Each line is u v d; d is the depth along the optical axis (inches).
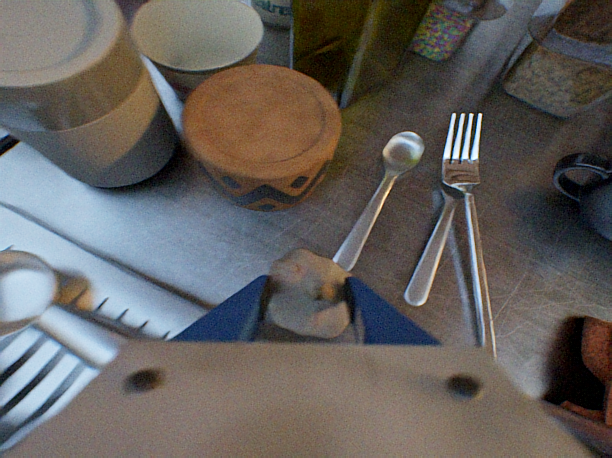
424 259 9.51
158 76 11.15
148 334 7.66
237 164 7.36
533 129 11.78
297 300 7.41
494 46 13.03
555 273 10.00
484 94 12.11
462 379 2.52
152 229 9.40
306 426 2.12
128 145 7.89
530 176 11.08
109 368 2.65
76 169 8.14
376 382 2.58
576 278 10.00
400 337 4.67
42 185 9.55
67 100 5.94
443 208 10.40
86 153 7.47
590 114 12.26
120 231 9.31
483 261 9.40
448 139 10.08
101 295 7.85
